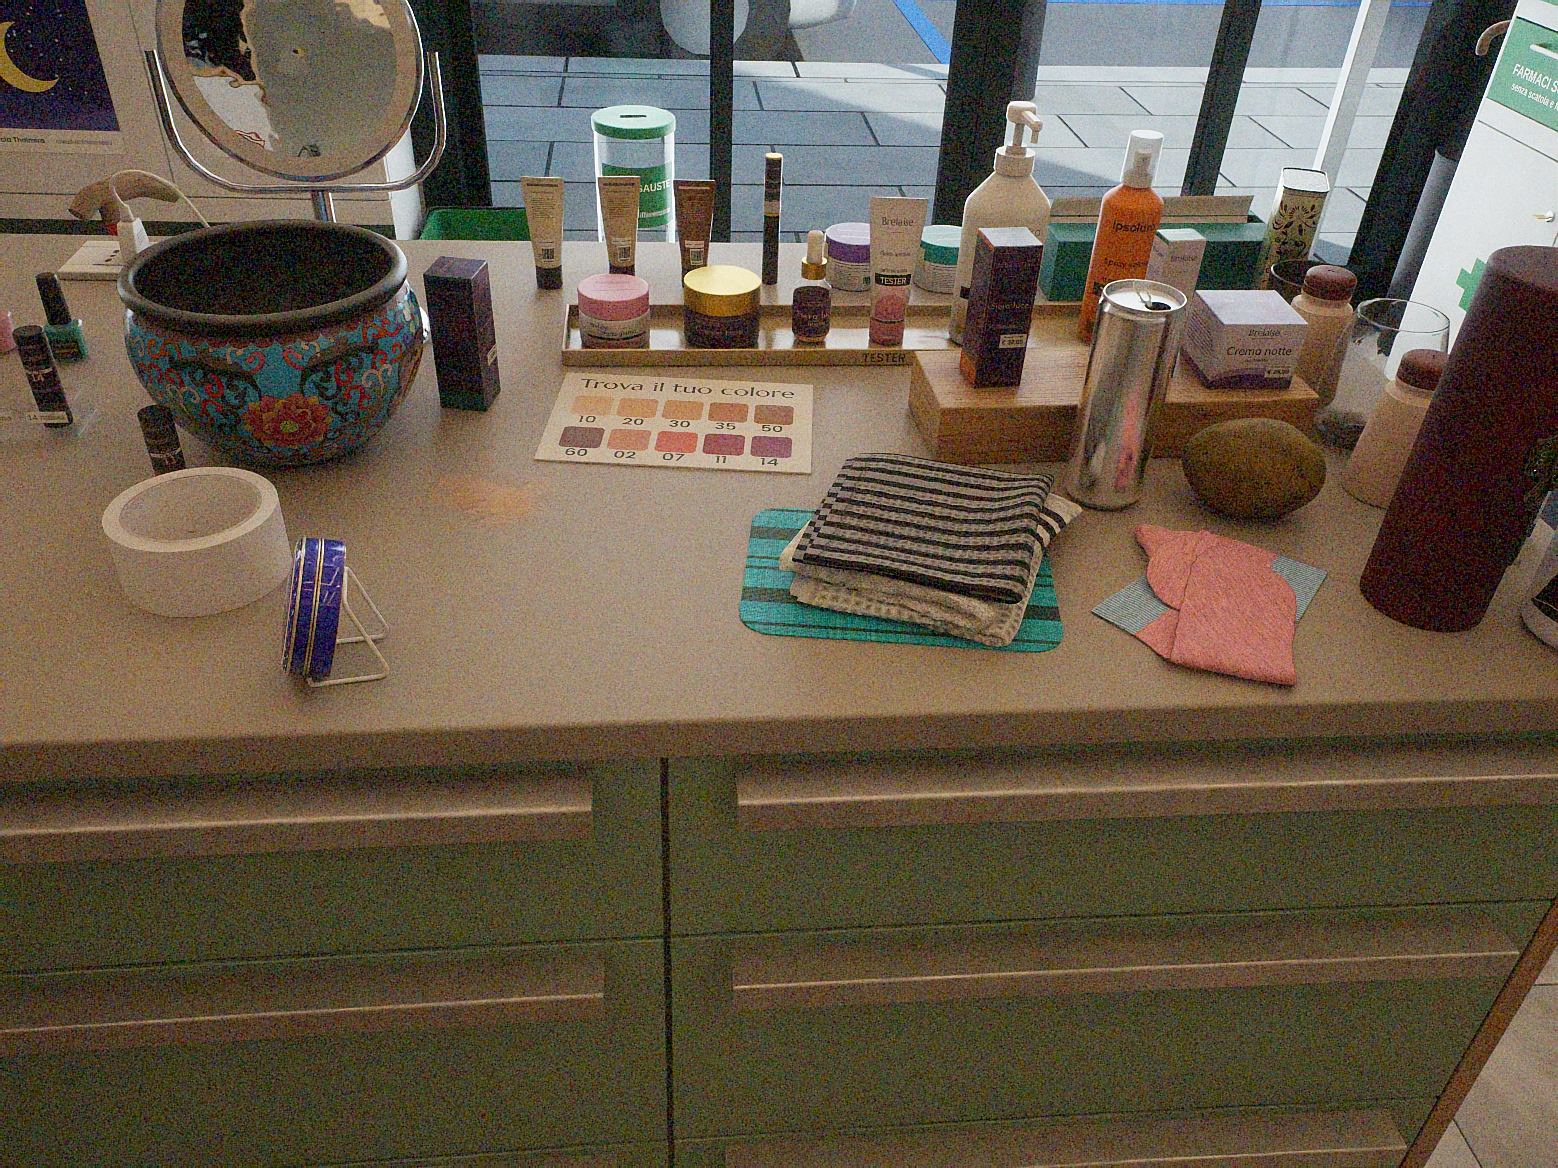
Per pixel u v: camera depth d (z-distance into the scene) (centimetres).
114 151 259.2
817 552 79.6
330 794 72.4
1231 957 86.7
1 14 243.5
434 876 79.1
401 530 86.9
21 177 260.9
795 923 84.9
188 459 93.4
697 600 81.6
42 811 70.6
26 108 253.3
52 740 69.0
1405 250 323.4
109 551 83.5
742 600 81.6
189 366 83.1
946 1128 101.0
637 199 119.0
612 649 77.1
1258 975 87.0
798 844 80.4
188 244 92.7
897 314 112.0
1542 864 88.0
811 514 90.4
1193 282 95.0
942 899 84.8
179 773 71.0
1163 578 83.7
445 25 285.9
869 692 74.8
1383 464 92.9
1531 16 260.4
